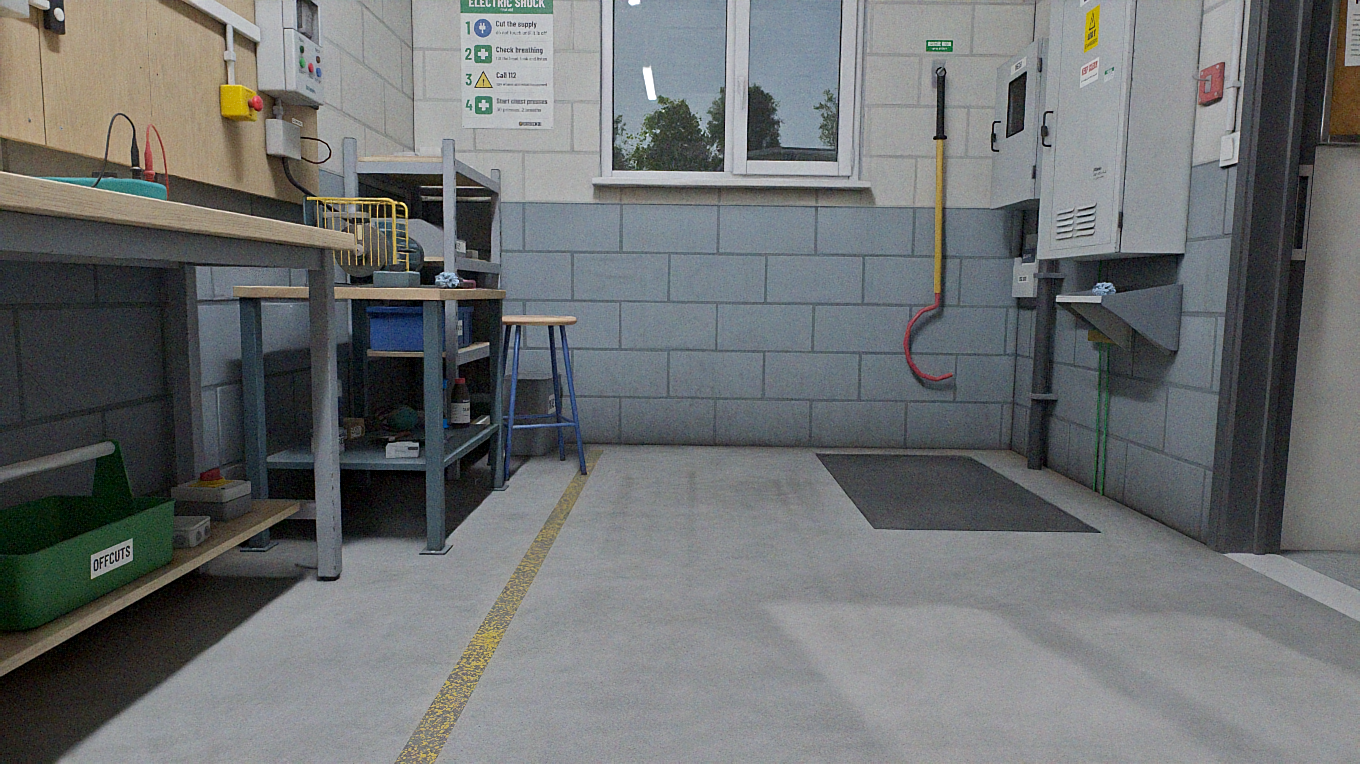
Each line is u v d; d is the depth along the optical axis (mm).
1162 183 2629
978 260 3963
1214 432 2494
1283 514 2480
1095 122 2789
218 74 2224
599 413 4054
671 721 1444
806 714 1474
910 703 1519
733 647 1749
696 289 3989
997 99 3686
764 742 1380
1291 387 2383
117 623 1830
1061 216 3033
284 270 2691
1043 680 1617
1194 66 2592
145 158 1458
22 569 1268
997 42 3859
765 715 1468
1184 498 2637
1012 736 1409
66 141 1686
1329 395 2443
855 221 3948
